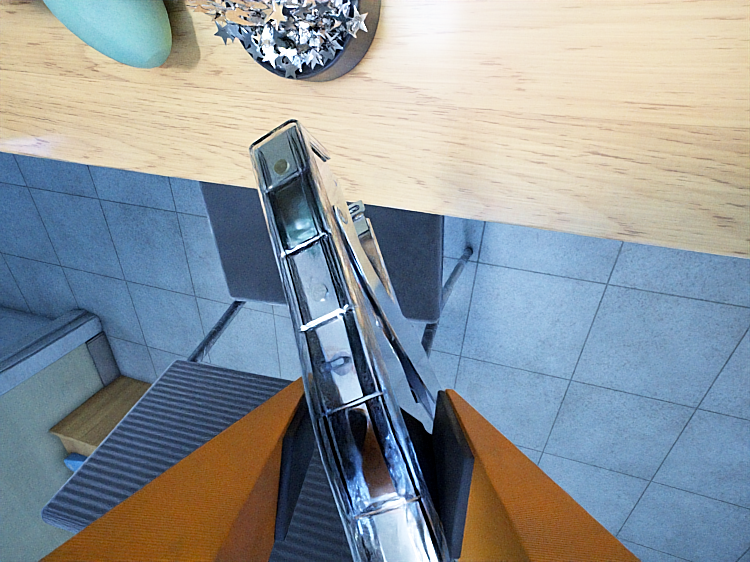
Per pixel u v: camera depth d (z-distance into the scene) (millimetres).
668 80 200
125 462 496
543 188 241
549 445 1303
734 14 183
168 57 273
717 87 196
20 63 312
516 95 222
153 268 1465
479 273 1087
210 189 658
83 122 321
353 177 274
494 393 1268
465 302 1143
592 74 207
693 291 944
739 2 180
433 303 637
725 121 201
